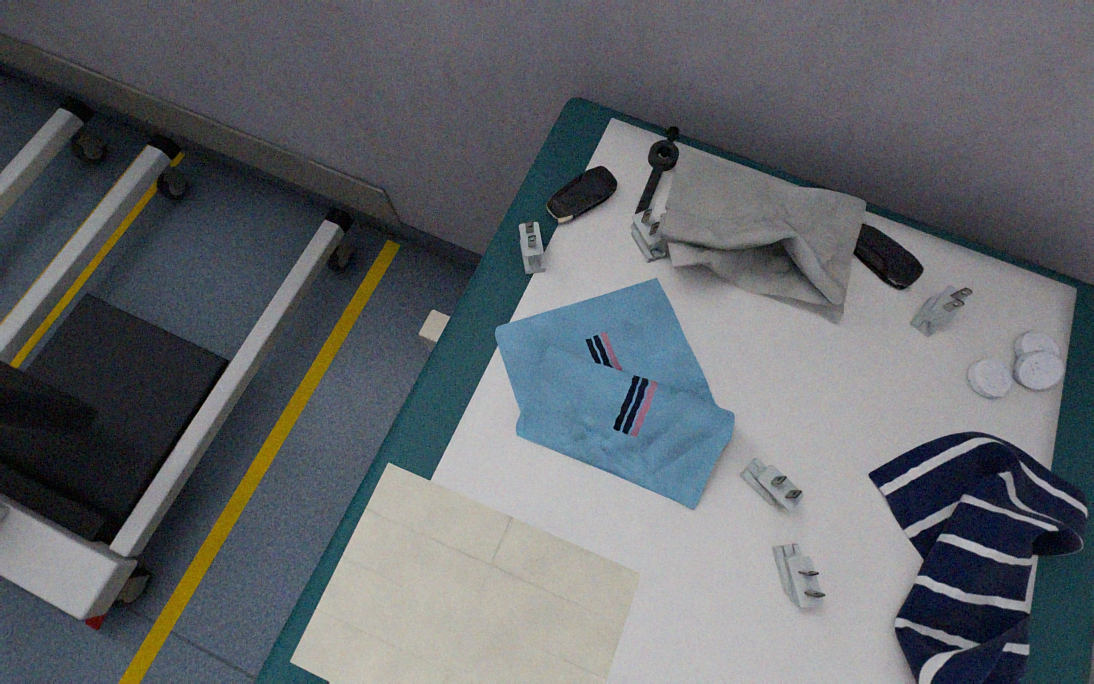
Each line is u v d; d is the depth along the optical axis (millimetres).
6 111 1477
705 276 502
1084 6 365
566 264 505
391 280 1327
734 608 414
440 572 420
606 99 631
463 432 455
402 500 437
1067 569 425
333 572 420
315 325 1288
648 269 504
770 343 482
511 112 727
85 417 871
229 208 1387
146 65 1082
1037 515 406
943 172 527
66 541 980
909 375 474
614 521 433
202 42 907
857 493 441
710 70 535
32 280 1319
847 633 409
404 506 435
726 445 453
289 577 1114
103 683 1052
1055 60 401
